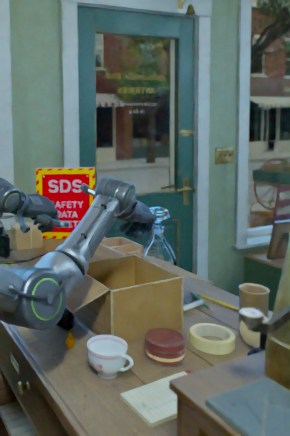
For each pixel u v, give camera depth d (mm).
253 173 6662
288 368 549
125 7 2433
